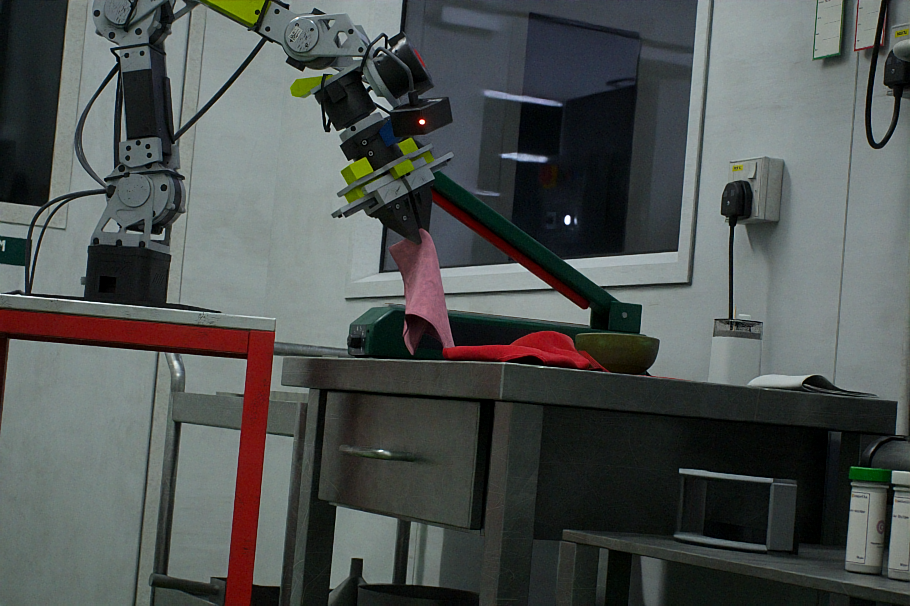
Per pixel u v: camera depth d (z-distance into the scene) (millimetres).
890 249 2446
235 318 2287
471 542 3410
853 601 2298
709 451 2299
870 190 2495
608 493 2241
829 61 2603
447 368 2195
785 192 2663
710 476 1943
